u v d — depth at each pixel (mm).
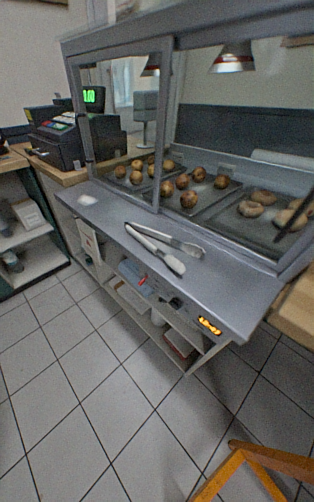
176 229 517
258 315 323
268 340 1132
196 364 722
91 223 563
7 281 1281
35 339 1182
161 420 881
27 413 916
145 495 723
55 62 1098
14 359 1099
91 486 745
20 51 984
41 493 735
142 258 436
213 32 273
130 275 782
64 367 1060
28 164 948
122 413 904
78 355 1104
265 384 971
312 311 283
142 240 454
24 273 1440
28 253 1611
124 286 1242
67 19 1032
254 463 684
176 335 949
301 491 718
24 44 979
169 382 991
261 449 605
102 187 734
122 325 1231
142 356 1089
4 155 987
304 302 294
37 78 1085
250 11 225
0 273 1213
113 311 1309
